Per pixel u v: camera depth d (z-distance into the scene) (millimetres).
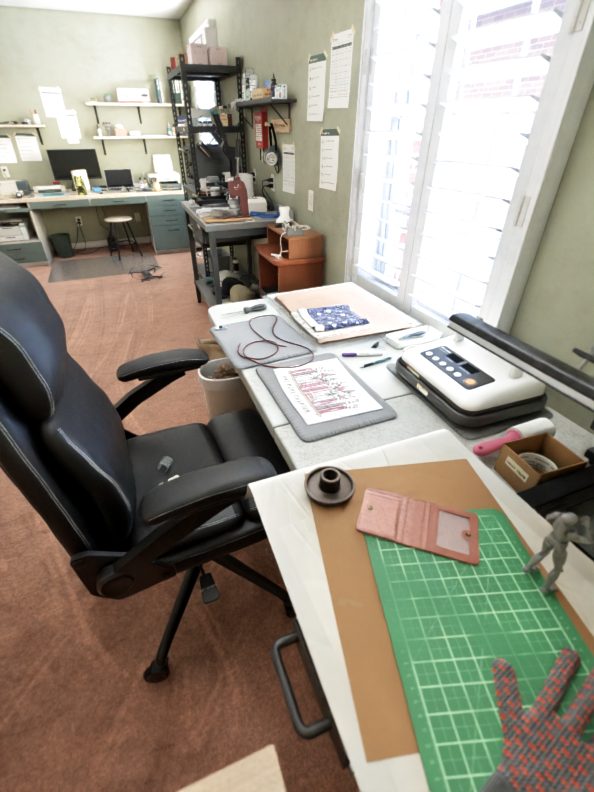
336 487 679
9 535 1631
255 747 1073
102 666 1234
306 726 465
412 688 452
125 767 1040
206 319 3454
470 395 1010
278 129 2621
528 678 460
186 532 879
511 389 1016
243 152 3316
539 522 644
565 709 436
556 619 515
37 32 4274
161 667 1140
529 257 1142
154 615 1363
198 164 3449
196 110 3501
